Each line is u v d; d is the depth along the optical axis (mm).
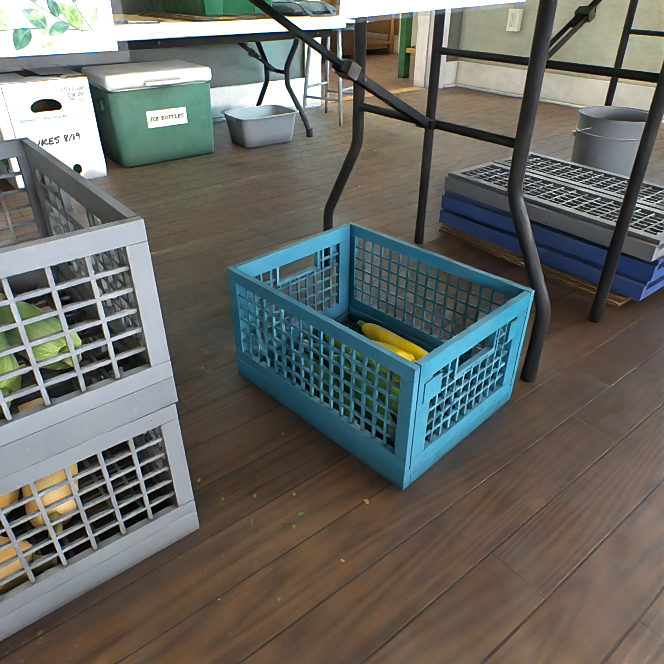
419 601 668
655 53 2815
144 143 2141
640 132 1683
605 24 2952
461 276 949
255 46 2815
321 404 884
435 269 1424
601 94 3072
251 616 651
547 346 1131
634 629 640
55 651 615
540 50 801
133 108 2058
